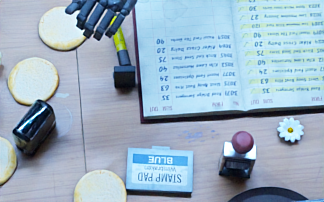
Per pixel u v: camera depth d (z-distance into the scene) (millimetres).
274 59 1434
